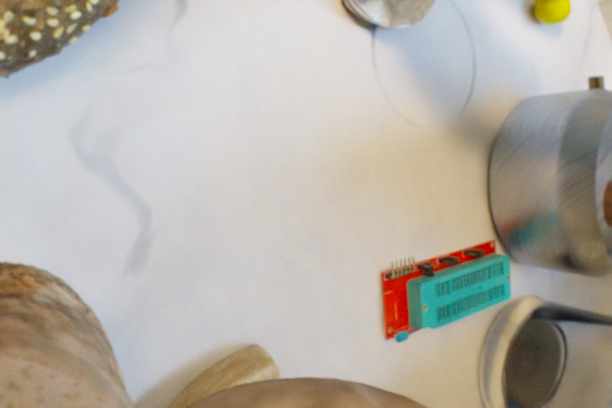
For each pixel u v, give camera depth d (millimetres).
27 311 108
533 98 271
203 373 195
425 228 253
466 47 263
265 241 211
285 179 214
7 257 164
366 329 237
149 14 185
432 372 259
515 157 251
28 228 167
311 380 67
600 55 329
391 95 240
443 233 259
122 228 183
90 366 98
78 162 175
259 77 207
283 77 212
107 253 181
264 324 212
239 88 203
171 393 194
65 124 172
